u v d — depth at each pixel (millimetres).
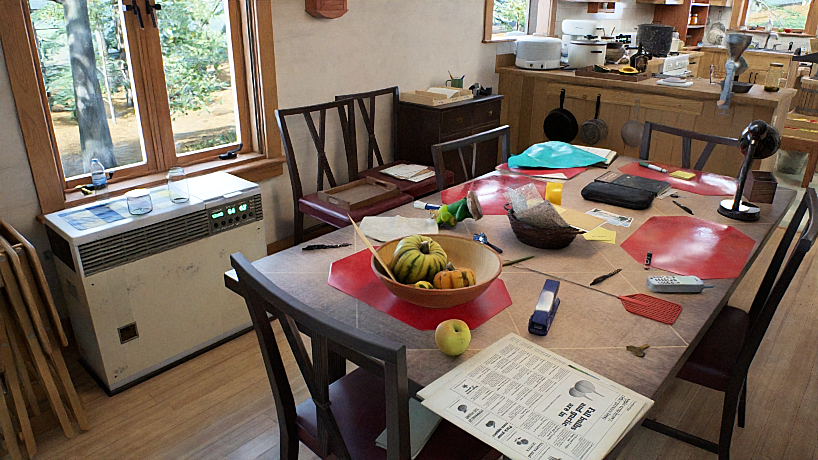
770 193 1938
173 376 2223
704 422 1994
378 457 1241
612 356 1107
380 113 3468
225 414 2025
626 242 1621
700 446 1657
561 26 4842
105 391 2113
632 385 1022
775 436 1921
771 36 6792
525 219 1568
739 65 3194
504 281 1399
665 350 1125
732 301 2810
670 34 5214
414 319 1227
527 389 992
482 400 965
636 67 3979
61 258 2028
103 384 2141
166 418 1998
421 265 1259
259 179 2907
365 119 3286
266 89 2790
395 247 1382
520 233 1589
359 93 3234
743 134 1840
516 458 843
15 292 1625
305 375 1132
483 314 1248
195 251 2224
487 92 3701
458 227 1722
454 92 3518
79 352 2276
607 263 1497
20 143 2055
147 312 2135
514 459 842
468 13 3846
